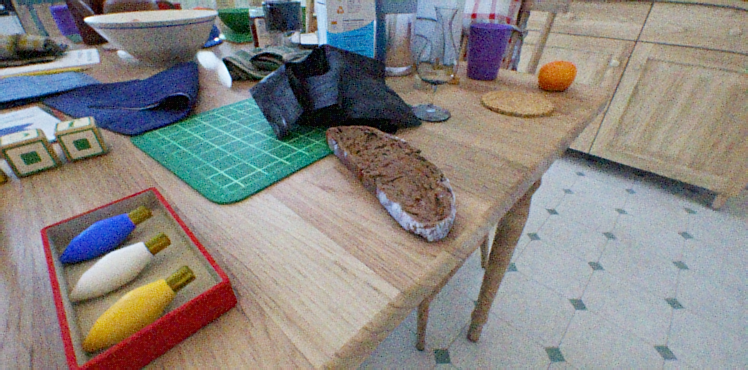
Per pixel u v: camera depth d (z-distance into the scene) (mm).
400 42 553
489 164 314
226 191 272
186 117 417
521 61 1750
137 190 279
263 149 337
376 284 193
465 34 907
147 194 242
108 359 137
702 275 1125
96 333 150
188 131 378
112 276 178
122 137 373
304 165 308
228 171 300
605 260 1187
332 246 220
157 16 757
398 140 322
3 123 404
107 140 366
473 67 565
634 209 1448
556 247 1246
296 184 285
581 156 1877
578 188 1593
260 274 200
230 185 280
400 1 516
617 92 1502
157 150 337
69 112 436
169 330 154
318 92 354
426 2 610
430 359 884
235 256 212
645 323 970
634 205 1473
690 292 1064
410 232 232
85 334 162
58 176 300
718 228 1336
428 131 381
